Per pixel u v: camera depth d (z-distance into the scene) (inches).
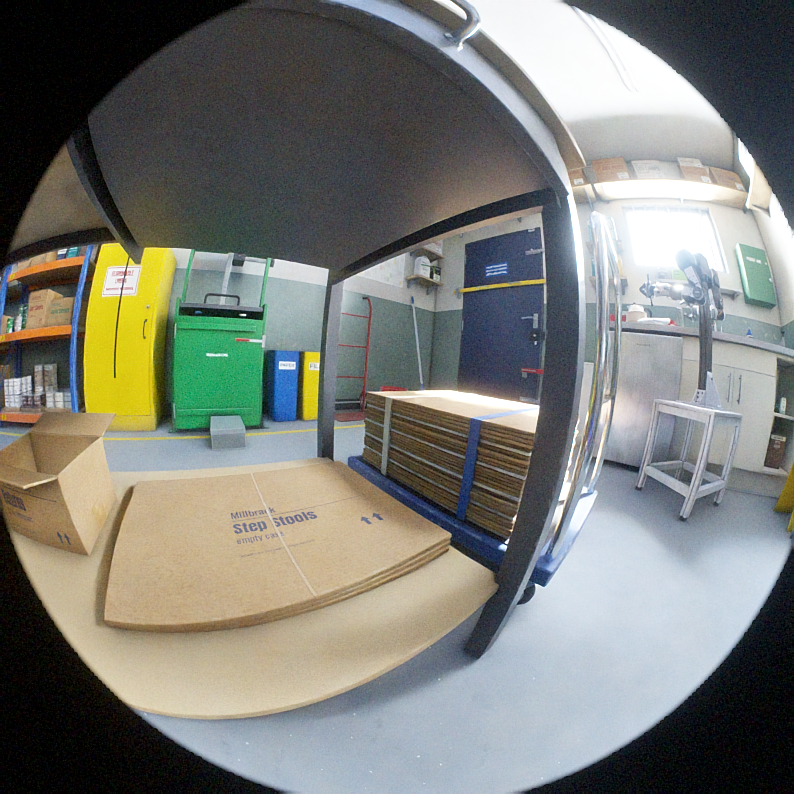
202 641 4.69
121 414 38.68
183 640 4.15
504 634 13.29
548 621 13.64
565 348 9.38
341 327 96.94
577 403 9.77
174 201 7.37
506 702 6.68
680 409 26.88
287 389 73.80
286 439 58.57
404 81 3.56
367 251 17.62
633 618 9.99
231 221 11.28
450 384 120.51
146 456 32.54
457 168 7.80
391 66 2.94
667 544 17.74
